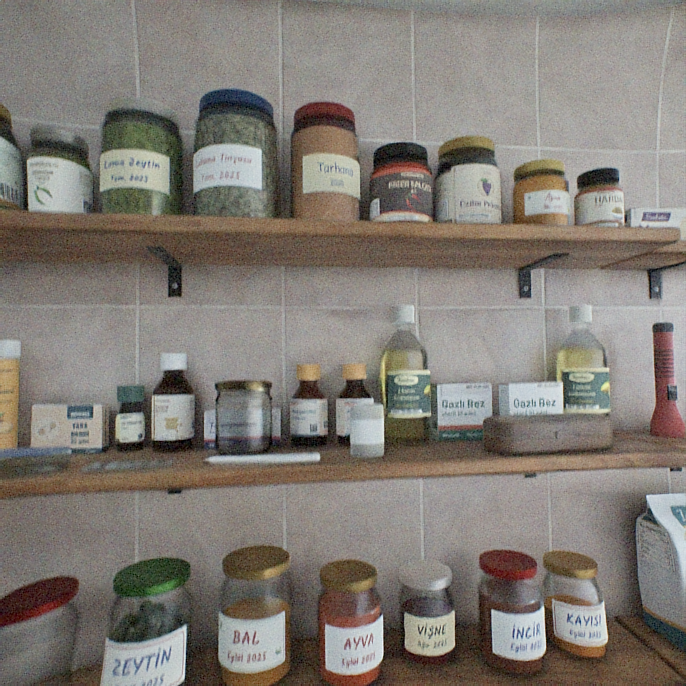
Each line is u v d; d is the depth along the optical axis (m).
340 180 0.598
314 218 0.596
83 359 0.660
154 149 0.583
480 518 0.720
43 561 0.644
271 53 0.710
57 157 0.577
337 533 0.693
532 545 0.728
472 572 0.715
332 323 0.704
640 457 0.573
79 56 0.676
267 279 0.695
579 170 0.764
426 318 0.722
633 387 0.760
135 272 0.673
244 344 0.687
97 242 0.554
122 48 0.684
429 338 0.722
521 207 0.654
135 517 0.660
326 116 0.637
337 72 0.721
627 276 0.766
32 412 0.614
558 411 0.672
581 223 0.660
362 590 0.573
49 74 0.671
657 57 0.786
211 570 0.669
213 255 0.626
